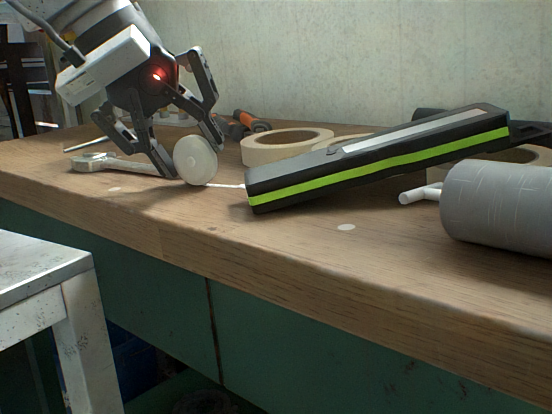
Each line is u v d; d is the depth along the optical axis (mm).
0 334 538
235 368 594
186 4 1183
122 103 626
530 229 370
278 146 687
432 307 354
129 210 600
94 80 543
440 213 416
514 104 762
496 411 379
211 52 1169
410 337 374
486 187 391
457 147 522
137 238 602
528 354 317
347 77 943
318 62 978
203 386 1351
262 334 543
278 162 575
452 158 526
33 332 563
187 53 600
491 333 330
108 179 728
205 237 511
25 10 521
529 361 317
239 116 940
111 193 664
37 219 880
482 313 334
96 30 574
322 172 529
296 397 532
